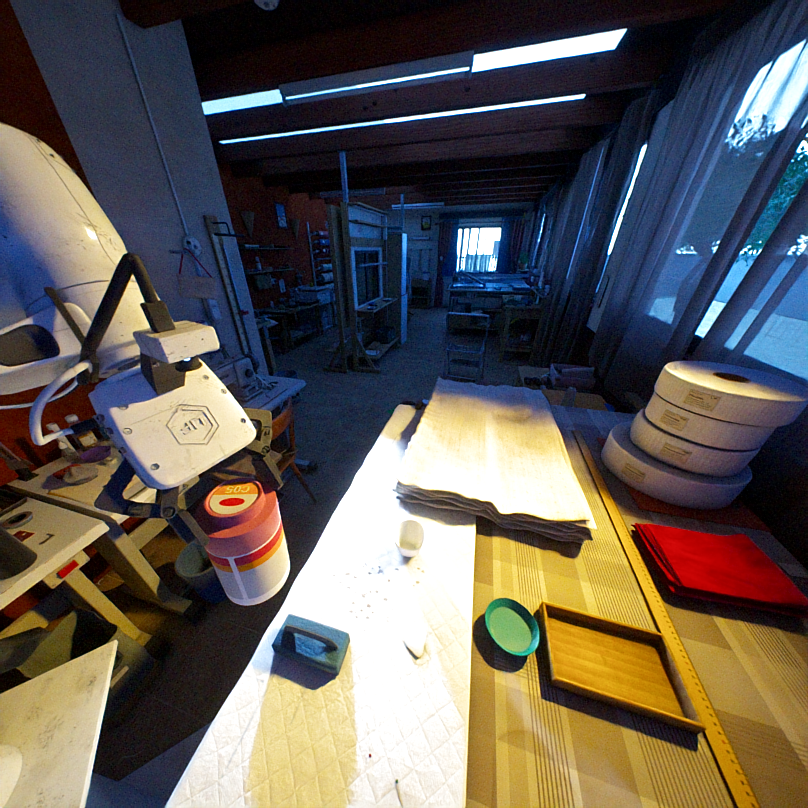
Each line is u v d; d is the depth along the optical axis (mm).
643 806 384
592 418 1261
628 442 931
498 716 459
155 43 1445
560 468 876
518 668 511
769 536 738
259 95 2399
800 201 841
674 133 1495
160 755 990
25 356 193
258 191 4642
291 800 378
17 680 1178
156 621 1361
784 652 529
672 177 1490
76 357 217
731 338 1015
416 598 594
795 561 679
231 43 1751
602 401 1589
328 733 431
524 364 4343
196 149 1710
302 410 3150
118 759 991
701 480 776
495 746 431
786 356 833
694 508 810
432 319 7199
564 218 3710
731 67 1177
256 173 4052
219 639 1296
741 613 586
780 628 562
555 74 1948
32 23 1072
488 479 808
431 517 775
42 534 882
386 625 552
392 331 4714
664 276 1398
